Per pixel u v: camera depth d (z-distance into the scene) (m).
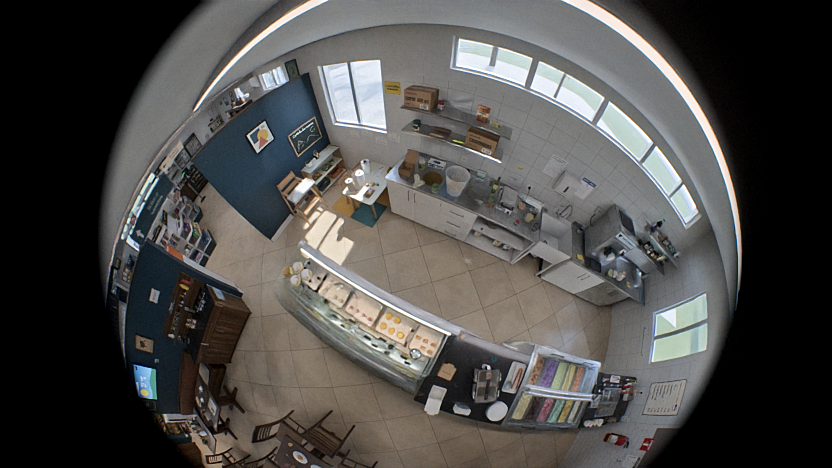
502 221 2.072
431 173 2.390
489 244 2.799
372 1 0.200
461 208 2.177
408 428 1.609
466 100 1.596
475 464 1.221
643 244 1.344
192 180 3.117
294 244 2.832
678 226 0.740
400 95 1.843
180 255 1.094
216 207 3.278
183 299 1.006
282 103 1.764
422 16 0.534
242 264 2.573
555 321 2.304
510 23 0.334
